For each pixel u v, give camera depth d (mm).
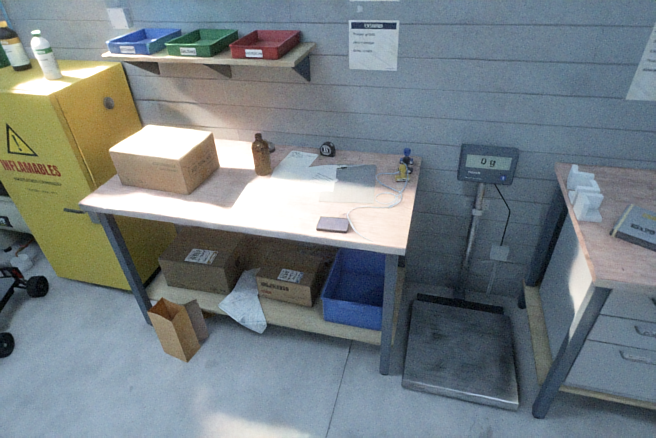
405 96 1835
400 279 2249
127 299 2461
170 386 1983
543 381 1730
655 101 1592
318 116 2004
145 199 1769
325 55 1826
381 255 2173
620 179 1683
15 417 1889
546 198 1940
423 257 2343
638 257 1309
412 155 1993
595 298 1338
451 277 2374
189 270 2156
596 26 1503
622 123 1667
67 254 2383
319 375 1997
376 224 1557
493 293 2361
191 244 2242
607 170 1745
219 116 2153
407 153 1882
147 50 1717
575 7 1485
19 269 2681
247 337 2198
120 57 1751
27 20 2121
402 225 1545
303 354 2098
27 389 2003
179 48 1672
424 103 1831
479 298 2351
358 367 2024
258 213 1648
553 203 1868
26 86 1819
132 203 1747
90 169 1986
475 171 1841
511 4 1531
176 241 2268
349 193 1730
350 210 1629
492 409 1826
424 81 1775
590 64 1577
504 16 1559
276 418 1834
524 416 1794
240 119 2130
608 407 1811
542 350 1852
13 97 1784
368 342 1944
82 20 2040
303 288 2043
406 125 1913
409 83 1797
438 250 2286
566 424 1759
